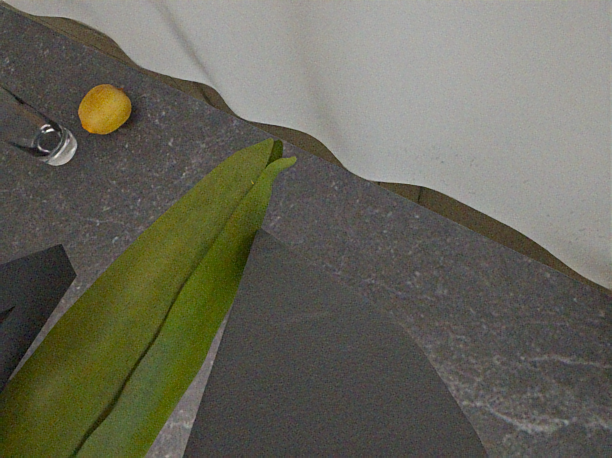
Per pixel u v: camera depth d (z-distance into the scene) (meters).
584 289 0.344
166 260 0.084
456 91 0.238
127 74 0.485
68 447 0.080
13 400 0.082
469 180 0.333
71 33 0.915
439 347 0.351
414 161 0.343
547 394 0.329
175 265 0.084
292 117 0.403
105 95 0.431
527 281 0.353
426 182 0.379
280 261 0.069
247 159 0.095
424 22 0.194
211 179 0.092
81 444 0.080
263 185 0.095
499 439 0.326
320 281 0.057
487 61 0.207
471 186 0.341
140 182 0.444
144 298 0.083
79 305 0.086
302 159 0.418
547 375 0.332
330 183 0.406
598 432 0.317
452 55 0.211
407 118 0.279
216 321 0.091
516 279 0.355
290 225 0.402
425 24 0.195
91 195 0.450
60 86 0.498
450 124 0.273
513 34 0.184
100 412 0.081
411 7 0.186
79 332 0.082
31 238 0.449
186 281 0.085
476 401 0.336
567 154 0.235
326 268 0.385
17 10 1.003
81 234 0.440
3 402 0.083
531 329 0.343
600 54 0.169
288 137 0.755
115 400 0.082
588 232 0.289
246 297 0.055
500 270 0.359
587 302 0.341
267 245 0.081
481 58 0.207
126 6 0.364
